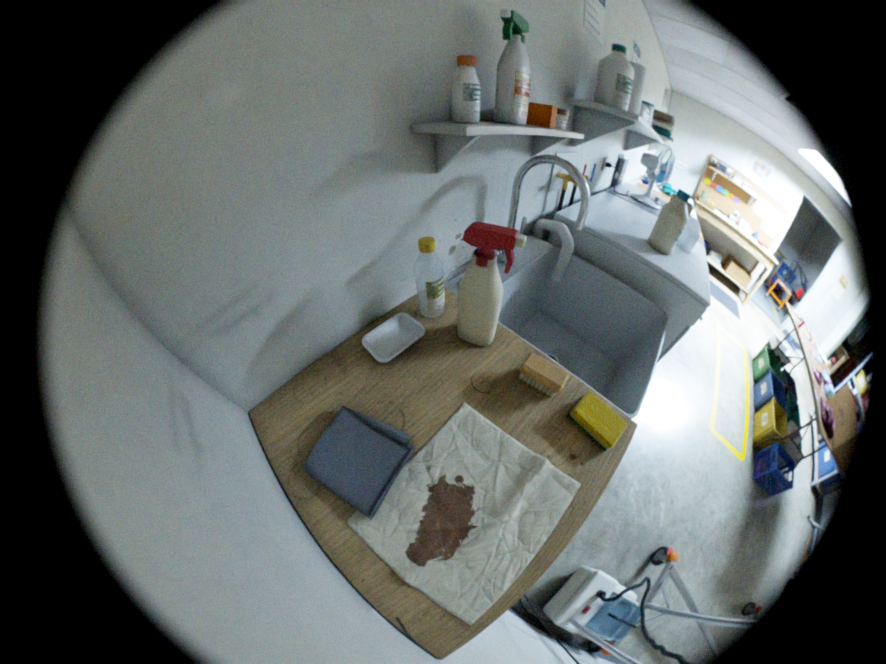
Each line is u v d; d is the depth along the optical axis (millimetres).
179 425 179
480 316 456
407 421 426
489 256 373
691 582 536
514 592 242
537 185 729
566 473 363
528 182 682
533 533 303
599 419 391
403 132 332
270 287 338
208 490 162
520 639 375
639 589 631
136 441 94
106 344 91
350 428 399
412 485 356
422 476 366
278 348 412
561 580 765
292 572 176
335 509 321
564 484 350
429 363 502
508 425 422
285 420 412
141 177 91
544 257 814
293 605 125
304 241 341
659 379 1452
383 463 364
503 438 406
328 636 113
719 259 2264
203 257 223
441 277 500
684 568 621
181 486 124
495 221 692
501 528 308
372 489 335
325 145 263
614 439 365
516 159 574
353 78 210
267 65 120
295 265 353
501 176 581
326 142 261
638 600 586
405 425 421
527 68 276
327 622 134
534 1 187
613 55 327
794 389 964
